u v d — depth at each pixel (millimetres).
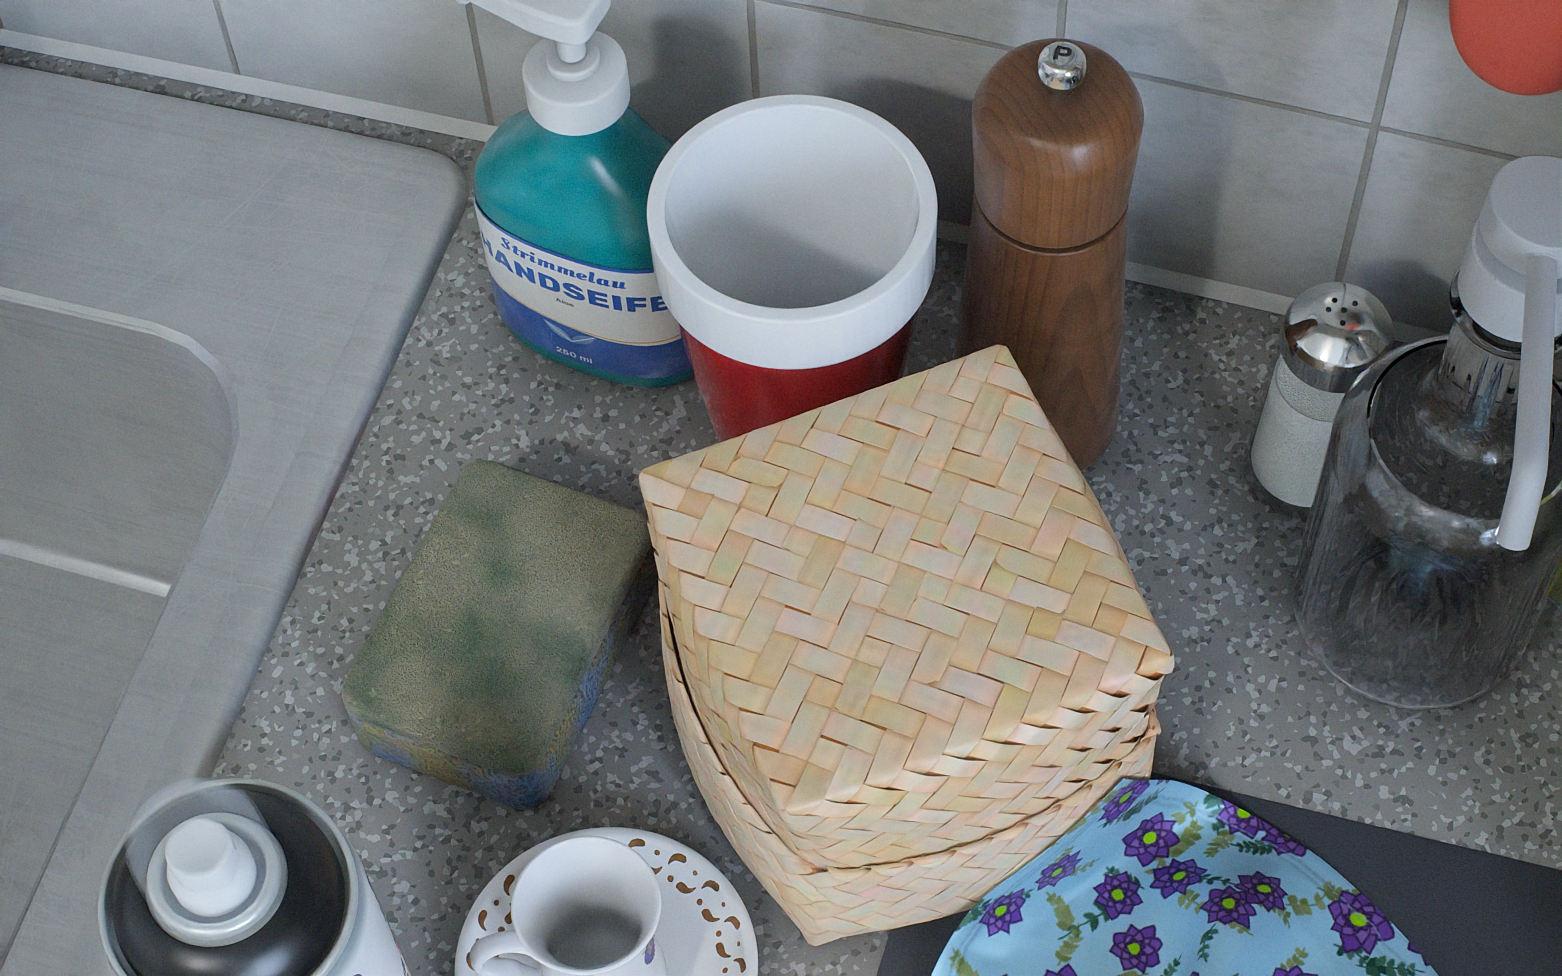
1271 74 777
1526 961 744
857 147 775
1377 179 802
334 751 795
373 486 845
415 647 777
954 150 853
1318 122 788
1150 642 688
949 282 880
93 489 983
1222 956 726
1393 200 808
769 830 717
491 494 804
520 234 807
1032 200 717
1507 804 771
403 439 855
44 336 905
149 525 993
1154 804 760
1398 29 743
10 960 759
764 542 711
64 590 1026
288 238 898
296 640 816
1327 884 757
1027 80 711
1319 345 761
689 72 859
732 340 743
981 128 712
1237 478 835
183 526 985
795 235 811
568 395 861
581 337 841
